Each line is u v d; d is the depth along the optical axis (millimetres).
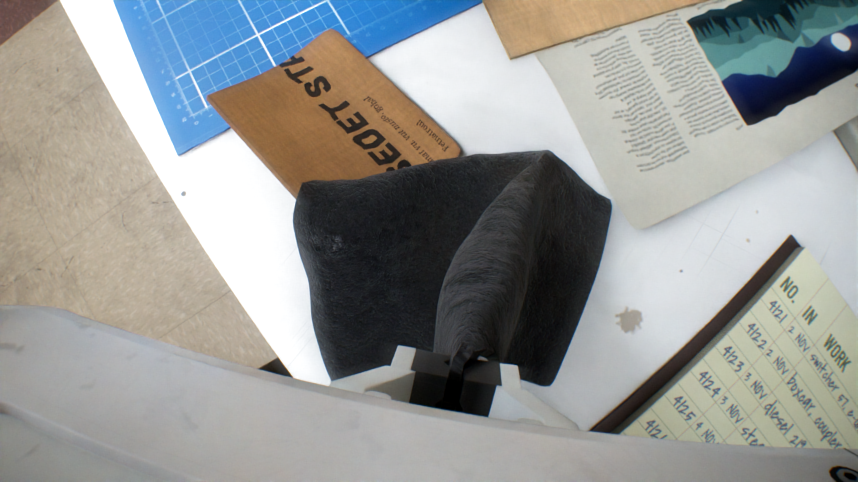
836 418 247
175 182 326
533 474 75
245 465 70
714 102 309
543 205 274
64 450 67
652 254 293
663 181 297
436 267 281
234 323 1049
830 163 294
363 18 337
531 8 327
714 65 314
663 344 281
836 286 276
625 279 291
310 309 303
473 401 126
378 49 331
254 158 325
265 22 342
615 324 286
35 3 1271
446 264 281
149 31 348
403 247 278
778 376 258
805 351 259
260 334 1040
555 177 283
